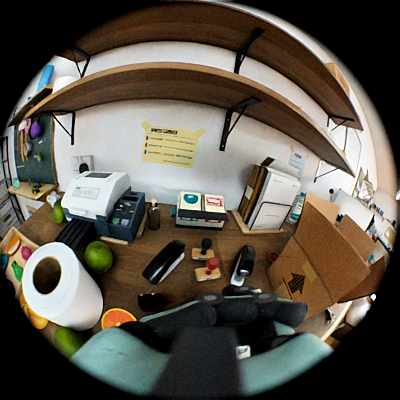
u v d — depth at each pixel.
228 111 0.377
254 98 0.203
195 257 0.304
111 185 0.296
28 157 0.254
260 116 0.334
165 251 0.250
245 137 0.440
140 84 0.199
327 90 0.156
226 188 0.547
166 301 0.199
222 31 0.117
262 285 0.250
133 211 0.320
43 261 0.086
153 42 0.183
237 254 0.347
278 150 0.467
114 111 0.339
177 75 0.164
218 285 0.251
